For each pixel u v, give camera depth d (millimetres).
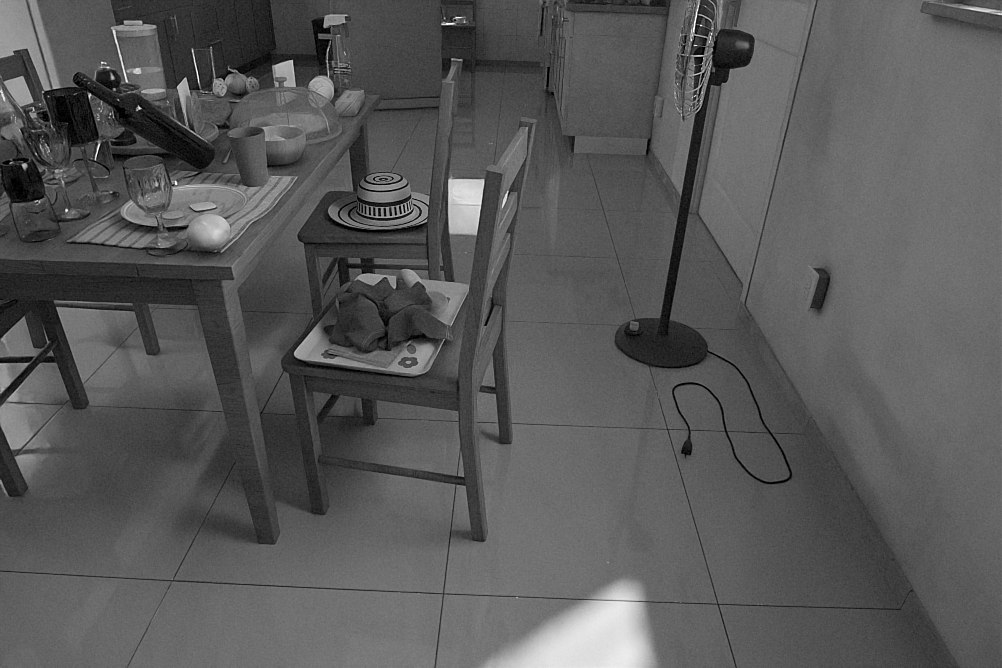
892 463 1533
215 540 1577
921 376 1438
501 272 1632
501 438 1896
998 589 1182
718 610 1451
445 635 1382
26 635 1346
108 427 1916
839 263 1821
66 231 1249
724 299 2706
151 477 1749
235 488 1725
